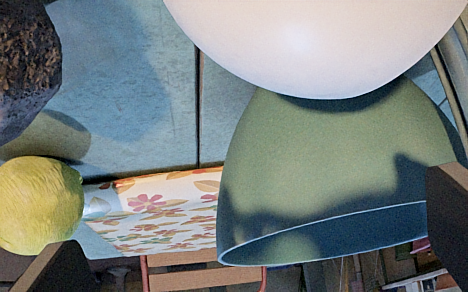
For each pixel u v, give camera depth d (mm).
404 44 90
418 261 4344
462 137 176
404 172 190
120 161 410
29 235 324
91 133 346
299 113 222
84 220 476
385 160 193
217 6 93
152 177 440
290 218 202
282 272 6017
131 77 278
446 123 219
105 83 280
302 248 357
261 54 100
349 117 208
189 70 280
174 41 248
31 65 158
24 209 317
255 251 335
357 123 205
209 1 94
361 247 352
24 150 356
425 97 229
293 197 204
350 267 6070
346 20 84
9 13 139
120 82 282
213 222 674
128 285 5879
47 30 159
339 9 82
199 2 96
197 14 101
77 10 209
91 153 383
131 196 449
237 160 246
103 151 383
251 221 220
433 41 92
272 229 208
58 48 169
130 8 215
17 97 158
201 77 292
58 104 296
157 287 1310
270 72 107
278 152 219
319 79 104
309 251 358
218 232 256
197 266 6001
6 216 315
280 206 207
